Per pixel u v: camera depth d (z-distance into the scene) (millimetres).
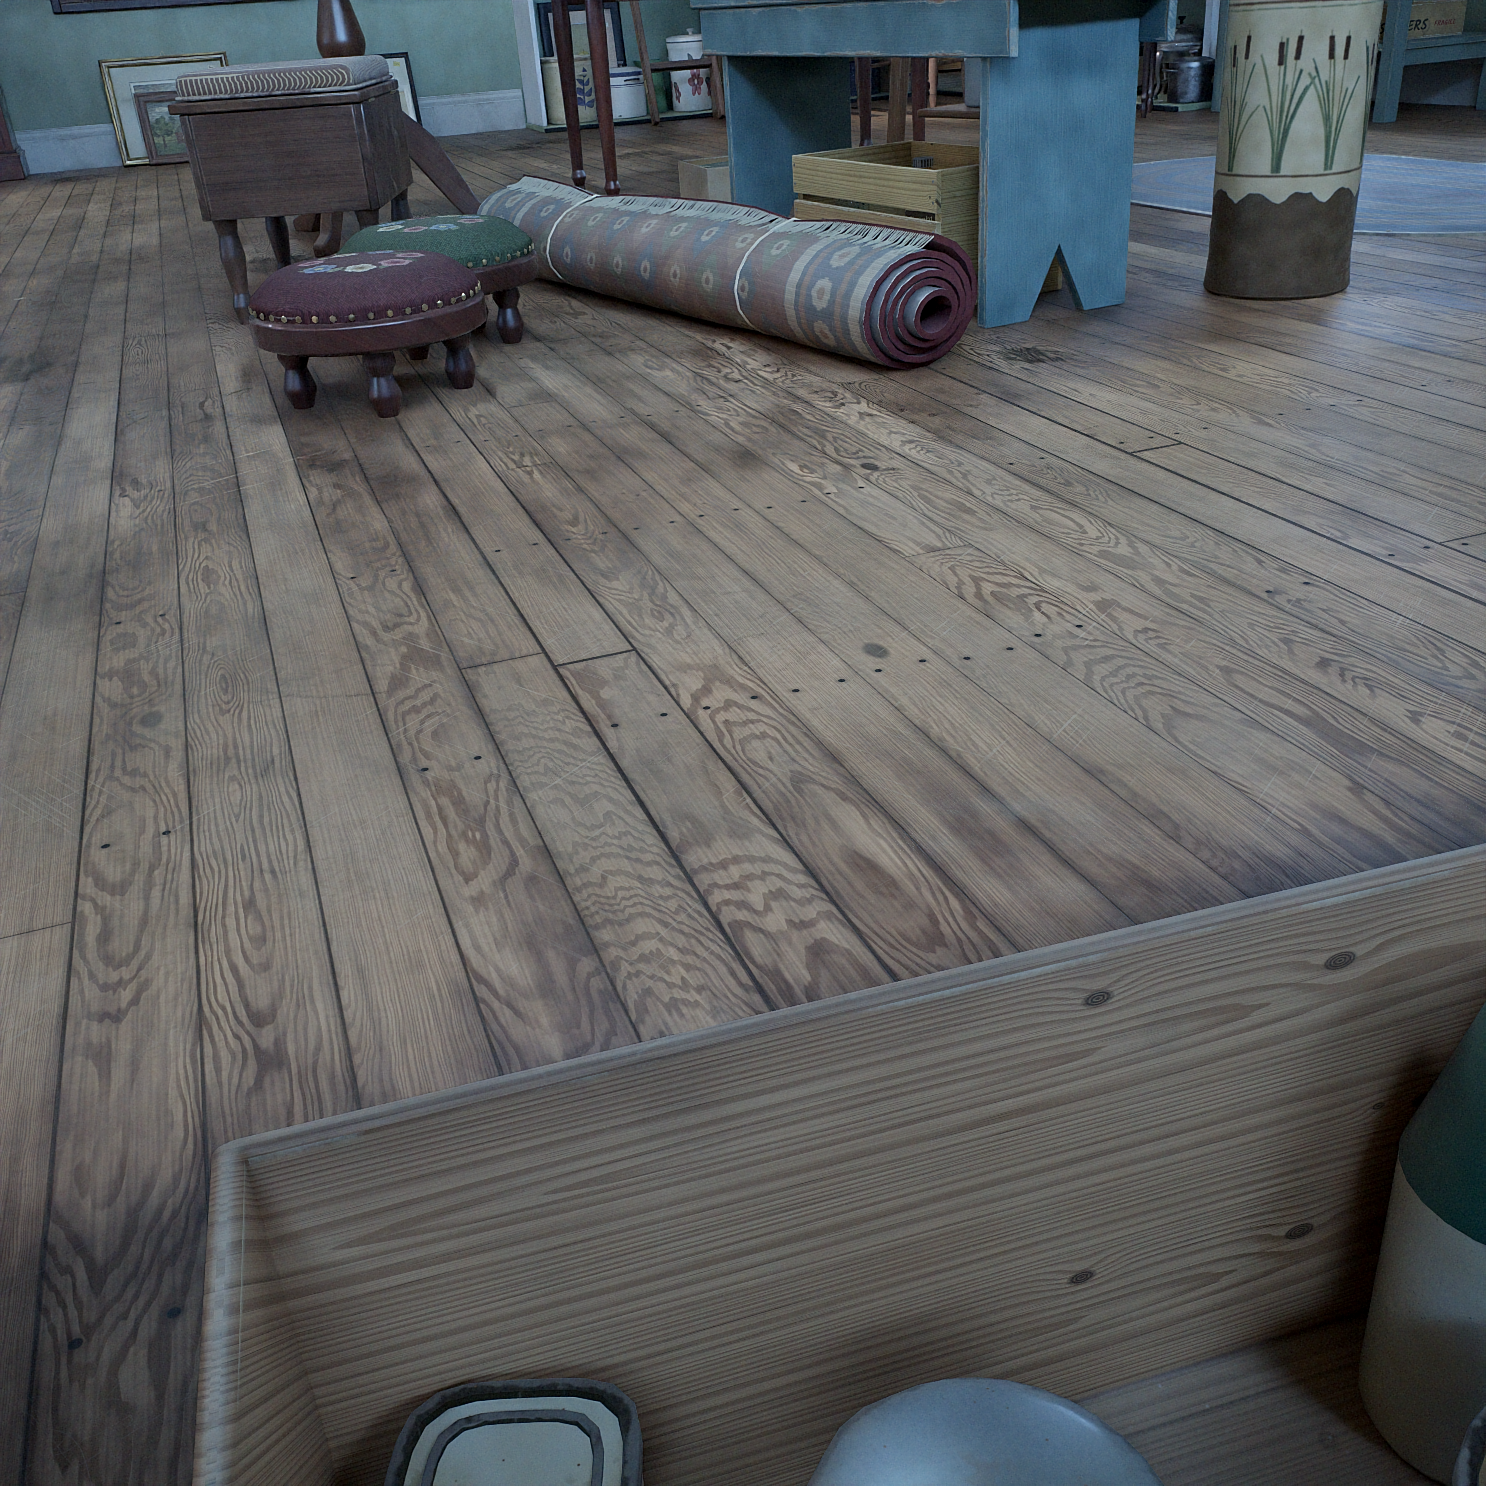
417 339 1772
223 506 1531
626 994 733
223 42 5561
